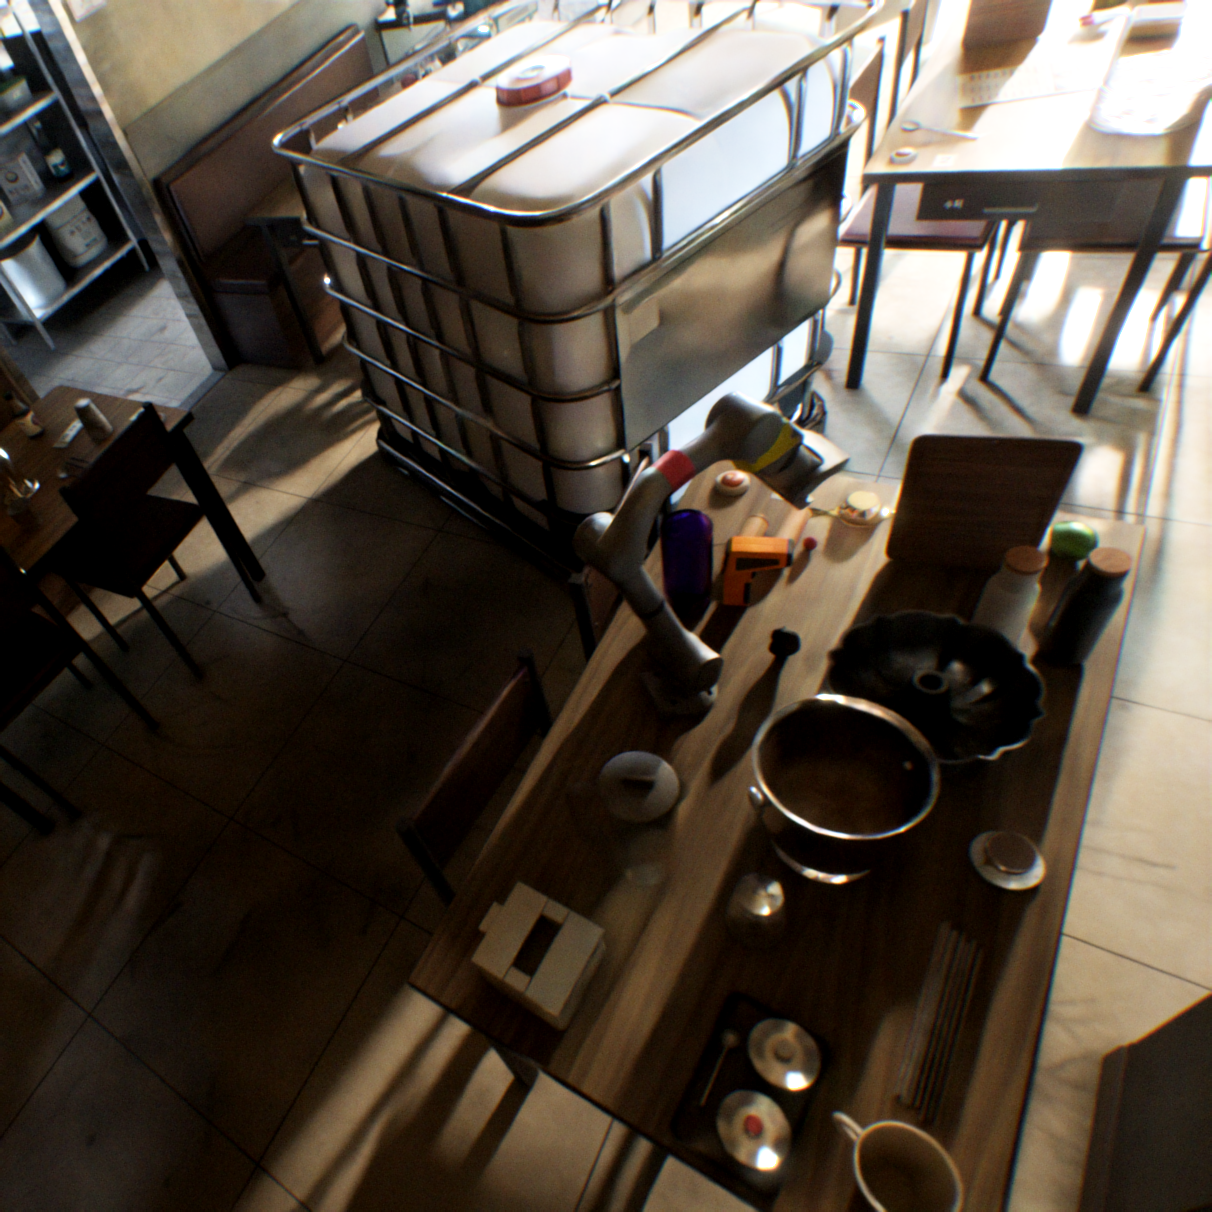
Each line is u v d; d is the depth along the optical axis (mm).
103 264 4893
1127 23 1842
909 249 2386
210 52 3453
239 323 3796
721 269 1881
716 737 1301
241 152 3602
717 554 1529
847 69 1785
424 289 2115
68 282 4873
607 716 1382
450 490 2782
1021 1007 973
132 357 4430
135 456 2265
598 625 1544
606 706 1395
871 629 1247
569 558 2423
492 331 2004
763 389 2302
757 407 994
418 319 2285
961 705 1213
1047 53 2298
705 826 1217
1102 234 2142
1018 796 1119
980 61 2378
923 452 1227
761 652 1373
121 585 2431
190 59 3388
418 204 2008
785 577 1453
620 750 1335
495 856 1284
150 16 3200
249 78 3641
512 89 2022
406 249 2125
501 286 1856
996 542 1299
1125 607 1240
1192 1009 1211
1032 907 1033
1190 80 1960
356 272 2430
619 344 1825
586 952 1069
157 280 5005
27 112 4314
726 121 1664
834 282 2215
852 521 1473
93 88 3093
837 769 1158
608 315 1793
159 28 3243
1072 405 2375
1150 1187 1160
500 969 1087
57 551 2218
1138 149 1915
